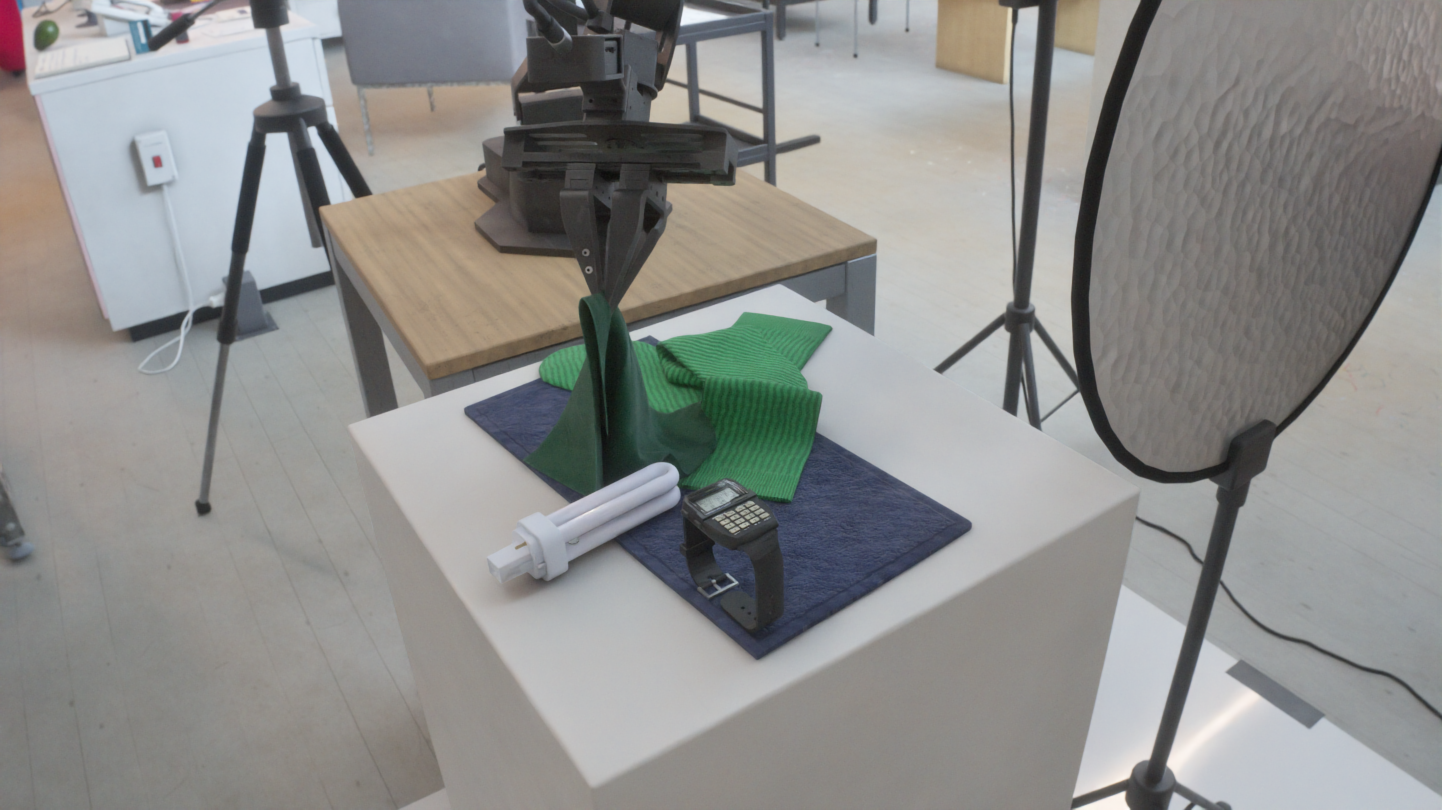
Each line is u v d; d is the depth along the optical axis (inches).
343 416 96.46
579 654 23.27
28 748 62.17
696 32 87.62
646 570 25.69
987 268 118.74
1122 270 27.73
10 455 92.75
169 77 102.52
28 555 79.56
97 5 111.31
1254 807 55.34
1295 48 28.43
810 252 42.10
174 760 61.50
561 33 22.05
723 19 88.52
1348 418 88.80
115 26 114.23
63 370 107.17
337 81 214.37
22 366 108.49
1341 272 35.74
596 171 26.33
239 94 107.12
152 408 99.26
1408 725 59.24
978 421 30.83
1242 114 28.14
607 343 27.27
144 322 111.92
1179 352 31.19
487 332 37.20
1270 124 29.18
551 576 25.16
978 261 120.50
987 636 26.08
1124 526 27.87
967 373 98.48
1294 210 31.96
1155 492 81.14
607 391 28.21
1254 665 64.65
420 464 30.09
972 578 24.88
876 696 24.32
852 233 43.65
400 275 41.97
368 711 64.94
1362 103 31.96
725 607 24.01
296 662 68.85
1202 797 50.85
